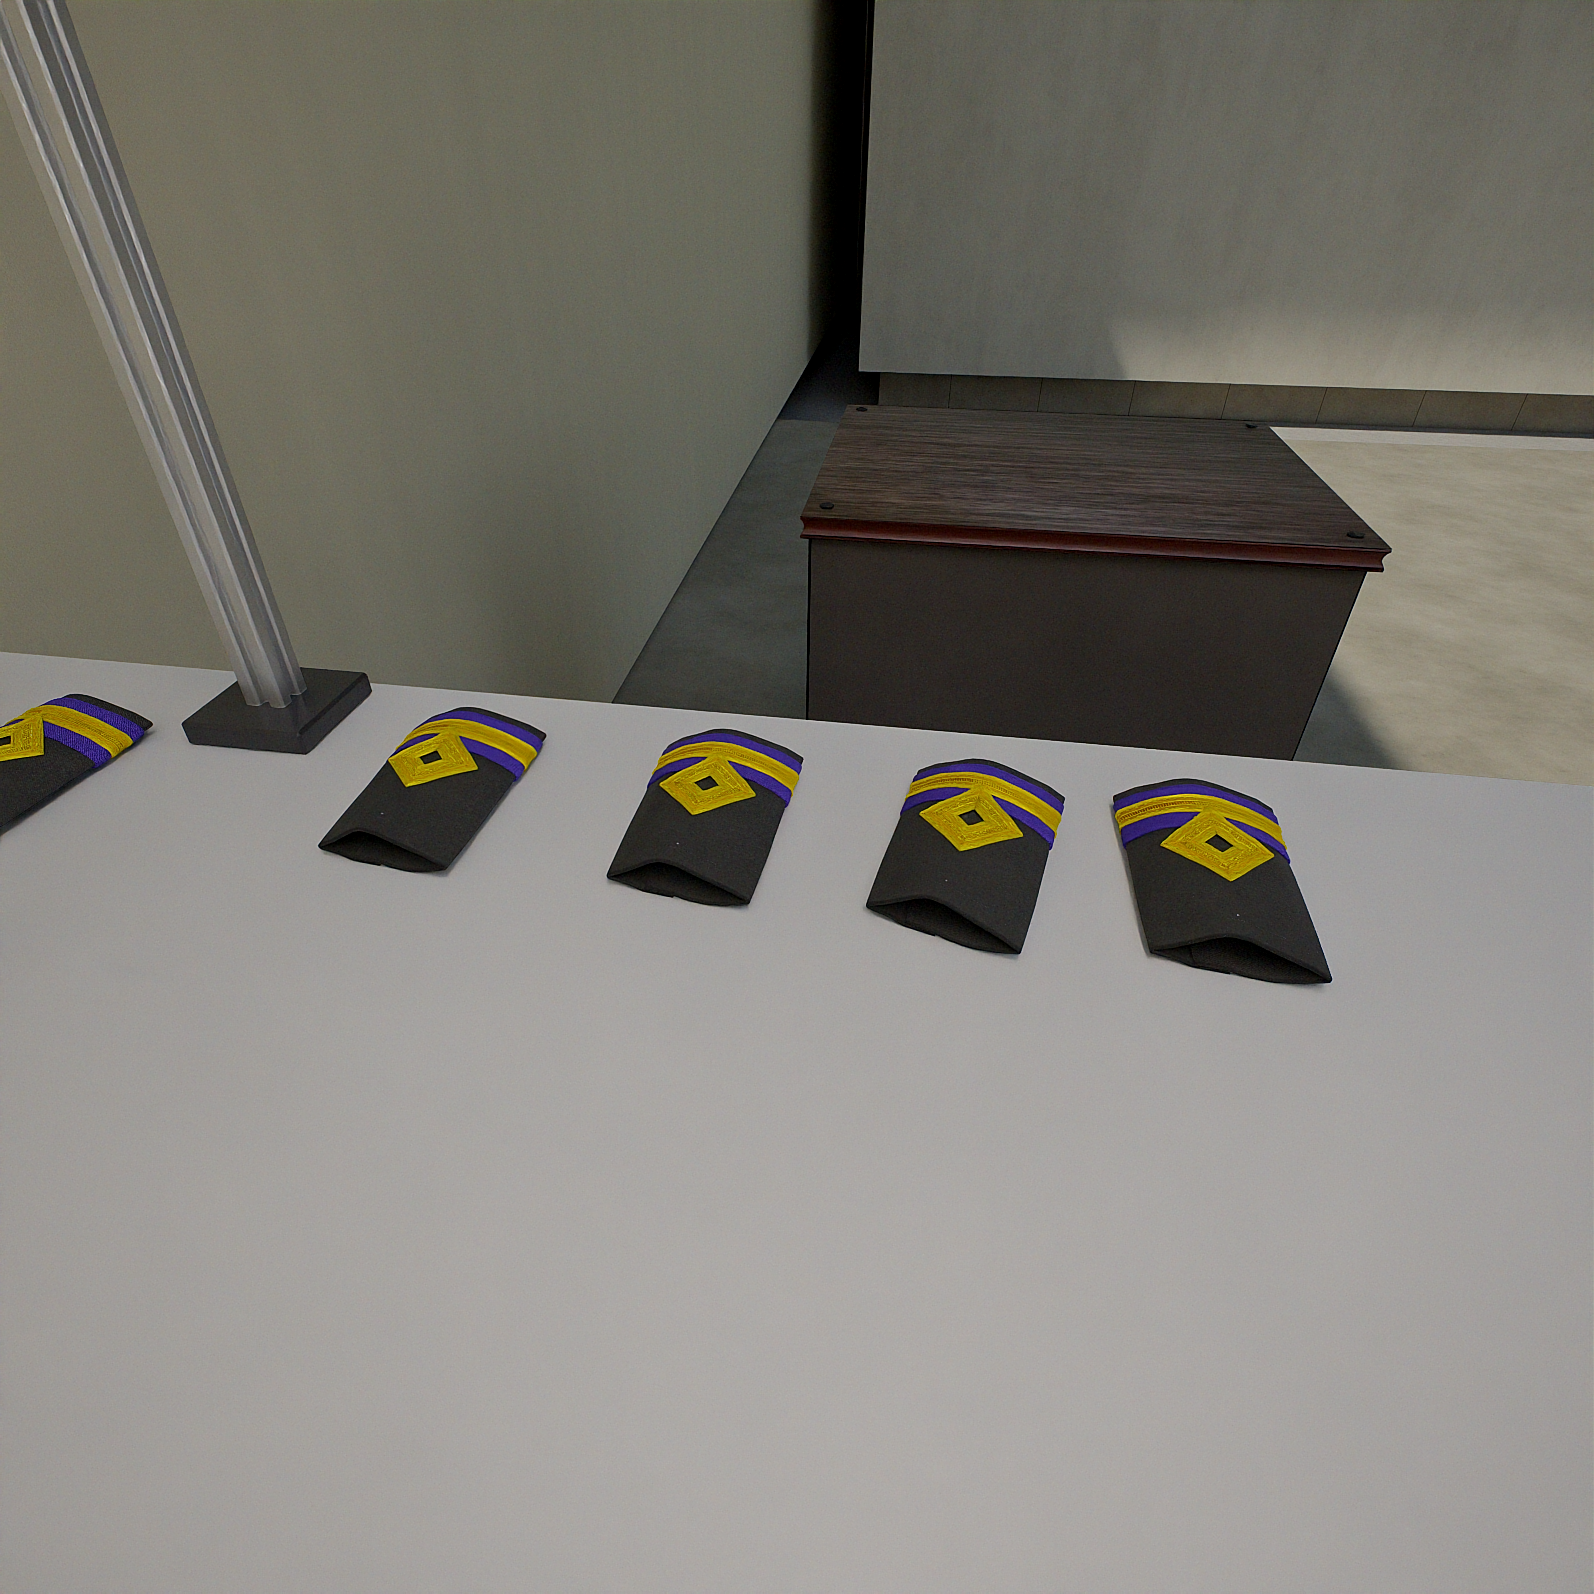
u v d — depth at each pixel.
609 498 1.820
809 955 0.321
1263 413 4.552
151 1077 0.279
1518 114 3.666
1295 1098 0.274
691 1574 0.184
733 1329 0.221
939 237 4.176
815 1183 0.252
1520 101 3.642
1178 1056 0.286
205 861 0.360
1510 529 2.804
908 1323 0.222
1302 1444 0.202
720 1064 0.283
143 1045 0.288
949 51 3.789
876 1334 0.220
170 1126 0.265
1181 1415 0.207
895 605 1.068
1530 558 2.616
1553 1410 0.208
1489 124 3.695
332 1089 0.276
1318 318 4.161
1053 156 3.946
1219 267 4.099
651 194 1.923
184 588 0.769
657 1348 0.218
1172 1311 0.225
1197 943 0.322
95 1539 0.188
